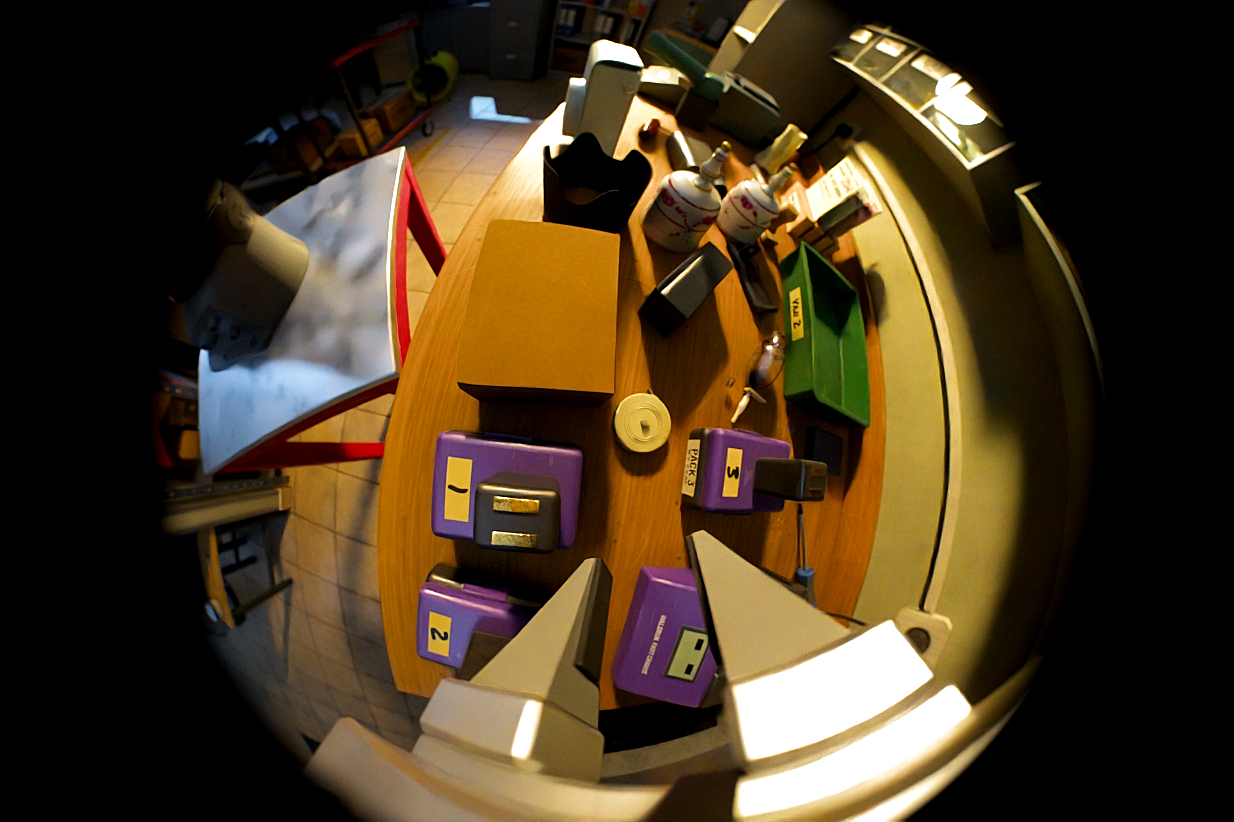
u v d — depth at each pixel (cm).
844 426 33.3
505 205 19.6
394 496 15.7
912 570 19.8
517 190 20.0
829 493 31.1
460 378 13.0
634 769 13.0
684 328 24.6
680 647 16.8
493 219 13.7
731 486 19.5
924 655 12.2
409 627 14.6
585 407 21.1
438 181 89.0
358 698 53.7
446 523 13.2
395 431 16.1
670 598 18.1
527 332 14.2
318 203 12.8
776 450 21.4
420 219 28.8
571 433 20.6
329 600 62.0
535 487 10.8
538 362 14.3
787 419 28.5
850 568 27.6
